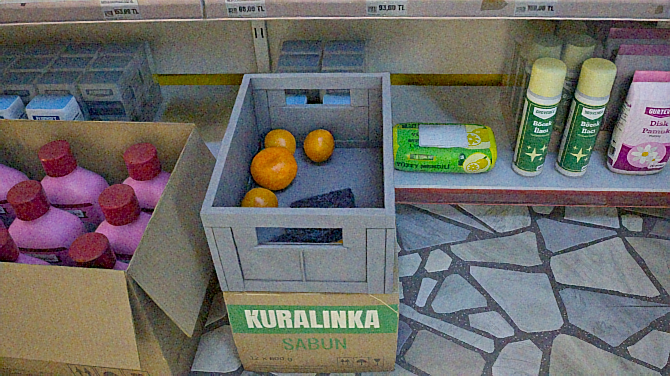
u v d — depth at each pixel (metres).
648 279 0.986
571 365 0.872
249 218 0.652
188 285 0.769
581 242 1.056
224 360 0.905
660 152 1.016
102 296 0.677
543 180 1.068
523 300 0.966
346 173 0.900
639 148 1.012
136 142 0.907
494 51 1.269
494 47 1.263
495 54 1.274
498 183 1.067
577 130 1.002
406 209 1.139
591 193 1.052
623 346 0.893
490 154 1.056
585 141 1.009
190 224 0.806
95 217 0.923
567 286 0.985
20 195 0.792
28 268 0.674
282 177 0.848
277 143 0.894
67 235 0.831
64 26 1.295
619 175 1.070
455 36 1.252
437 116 1.230
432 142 1.072
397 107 1.261
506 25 1.226
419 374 0.875
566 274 1.003
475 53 1.276
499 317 0.944
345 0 0.847
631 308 0.944
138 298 0.697
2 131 0.920
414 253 1.055
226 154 0.729
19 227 0.822
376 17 0.855
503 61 1.284
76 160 0.896
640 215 1.102
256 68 1.340
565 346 0.897
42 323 0.703
